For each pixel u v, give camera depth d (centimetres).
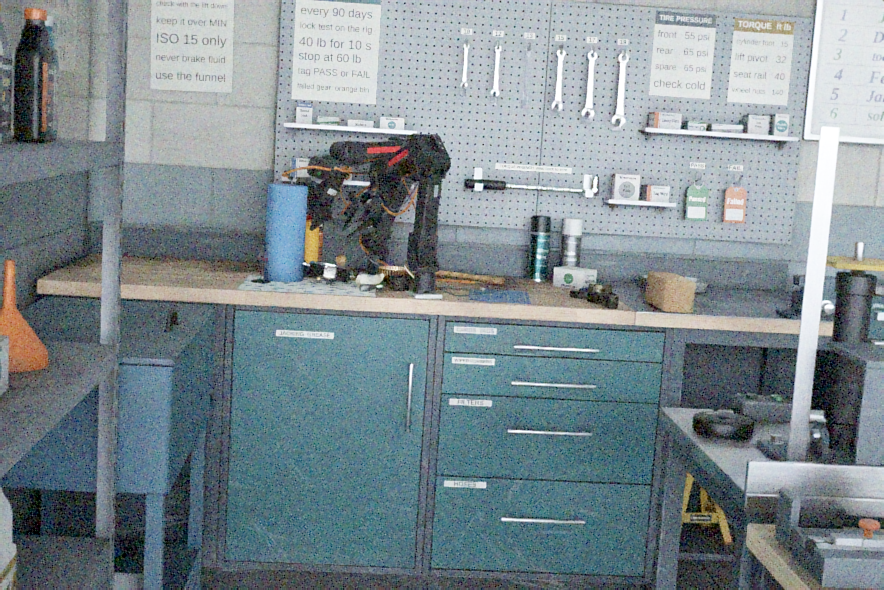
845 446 209.8
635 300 374.0
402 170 361.3
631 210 413.0
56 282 340.7
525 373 355.7
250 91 403.2
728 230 415.8
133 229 405.4
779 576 173.6
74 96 380.8
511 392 356.3
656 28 404.9
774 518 194.2
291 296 344.8
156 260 398.5
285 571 365.2
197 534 336.4
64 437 259.7
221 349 349.9
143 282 347.3
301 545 359.2
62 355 237.4
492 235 414.2
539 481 360.5
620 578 366.0
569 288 392.1
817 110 412.7
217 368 350.6
